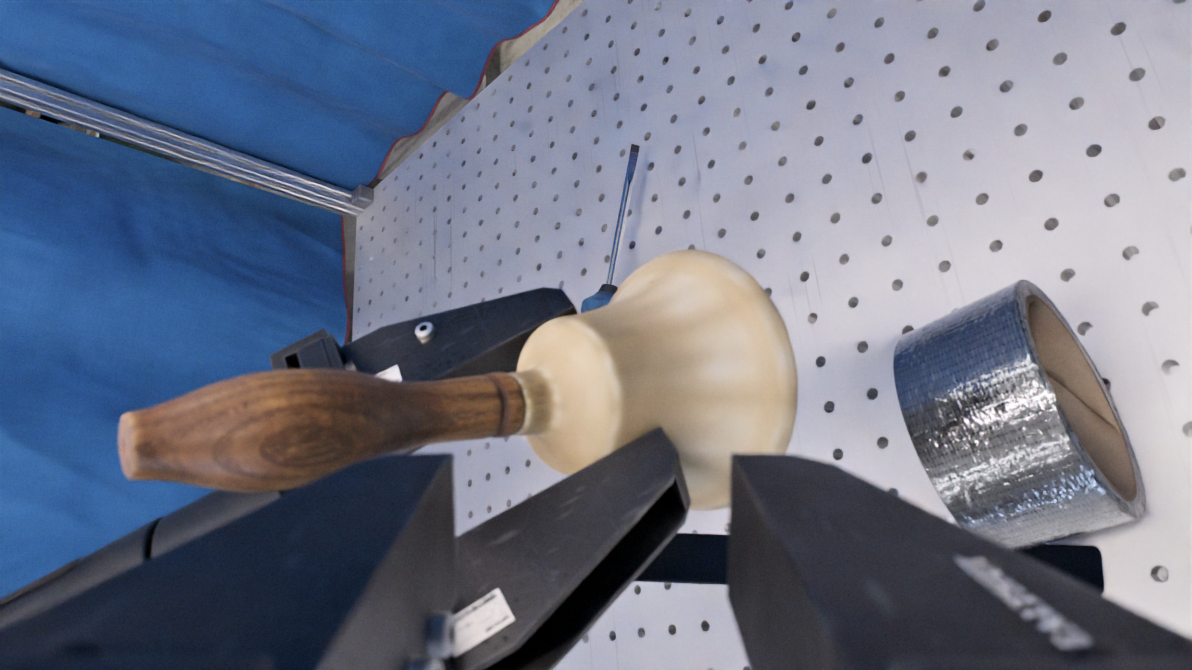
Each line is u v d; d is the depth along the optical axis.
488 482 0.622
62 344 0.689
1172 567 0.294
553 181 0.636
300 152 0.827
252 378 0.161
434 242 0.760
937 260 0.387
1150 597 0.297
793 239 0.455
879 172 0.420
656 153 0.553
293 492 0.110
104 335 0.711
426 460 0.124
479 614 0.185
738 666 0.425
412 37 0.700
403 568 0.096
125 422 0.147
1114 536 0.310
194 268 0.763
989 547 0.091
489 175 0.710
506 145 0.699
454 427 0.189
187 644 0.071
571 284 0.594
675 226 0.525
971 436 0.269
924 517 0.100
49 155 0.719
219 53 0.702
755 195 0.480
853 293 0.418
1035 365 0.256
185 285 0.751
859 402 0.403
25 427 0.634
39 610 0.077
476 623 0.184
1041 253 0.351
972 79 0.391
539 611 0.183
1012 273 0.359
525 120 0.684
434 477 0.116
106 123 0.719
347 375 0.173
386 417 0.173
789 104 0.474
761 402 0.220
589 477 0.203
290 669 0.067
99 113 0.721
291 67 0.725
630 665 0.480
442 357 0.244
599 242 0.579
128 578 0.084
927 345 0.293
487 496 0.620
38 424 0.642
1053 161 0.355
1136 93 0.334
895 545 0.092
